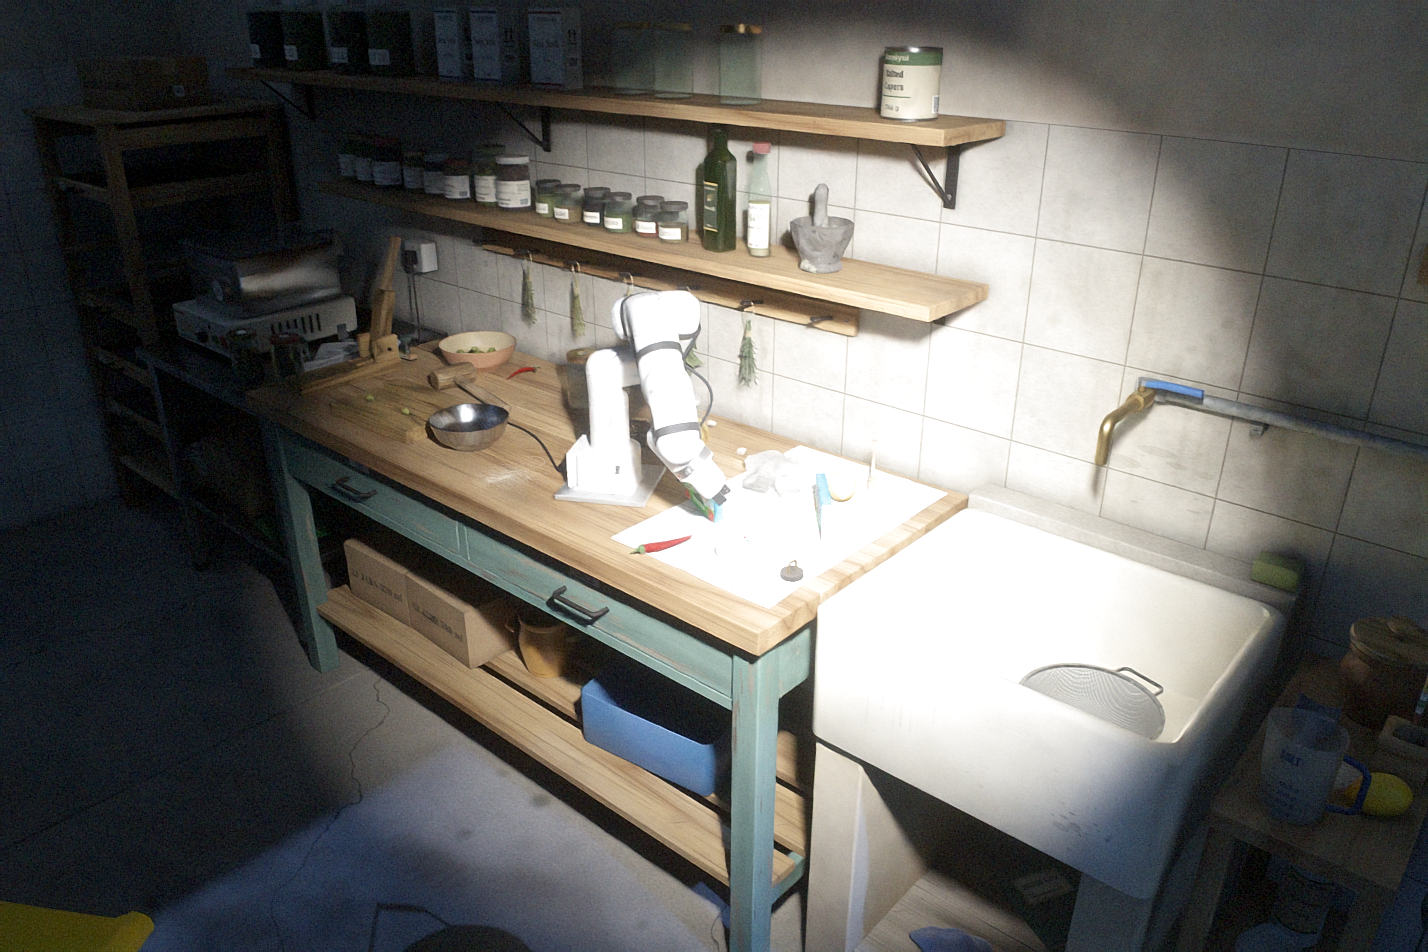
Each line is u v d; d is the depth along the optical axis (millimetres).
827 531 1989
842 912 1995
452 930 2235
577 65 2407
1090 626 1980
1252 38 1594
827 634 1757
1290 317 1685
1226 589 1820
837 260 2081
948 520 2045
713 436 2475
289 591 3498
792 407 2447
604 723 2396
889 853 2045
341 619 2933
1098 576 1936
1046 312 1962
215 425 3665
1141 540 1931
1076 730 1491
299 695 2981
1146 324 1845
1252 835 1404
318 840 2469
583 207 2692
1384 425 1643
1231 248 1711
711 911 2290
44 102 3547
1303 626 1829
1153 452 1911
